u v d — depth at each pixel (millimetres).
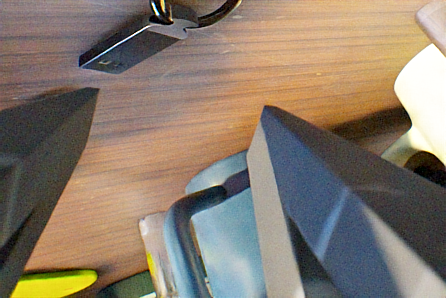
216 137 223
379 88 240
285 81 201
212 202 220
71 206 231
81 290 361
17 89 148
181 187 259
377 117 272
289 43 178
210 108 198
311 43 183
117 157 206
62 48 139
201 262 389
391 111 272
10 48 133
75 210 237
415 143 248
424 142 242
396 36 201
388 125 289
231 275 211
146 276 371
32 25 128
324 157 53
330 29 180
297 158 57
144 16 132
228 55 171
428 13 186
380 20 186
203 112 199
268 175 64
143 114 184
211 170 239
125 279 372
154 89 173
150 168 226
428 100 216
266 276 58
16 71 141
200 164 242
